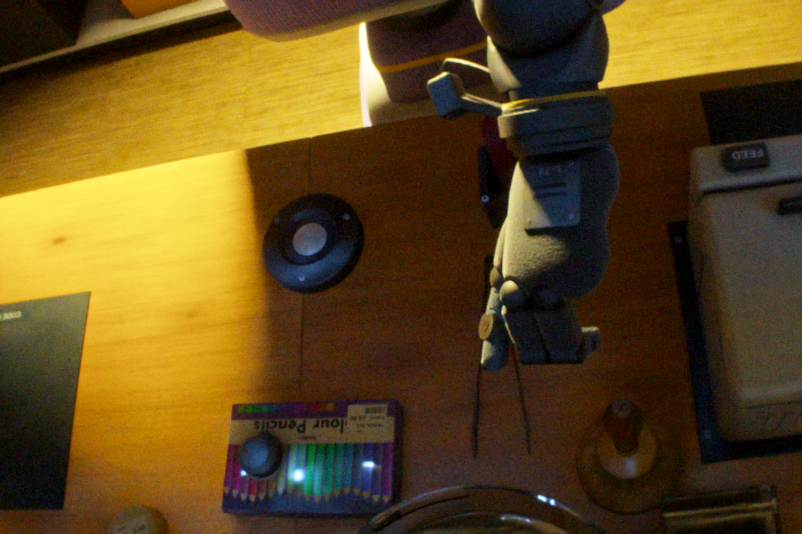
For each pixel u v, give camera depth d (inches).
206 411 30.02
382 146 32.65
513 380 27.37
